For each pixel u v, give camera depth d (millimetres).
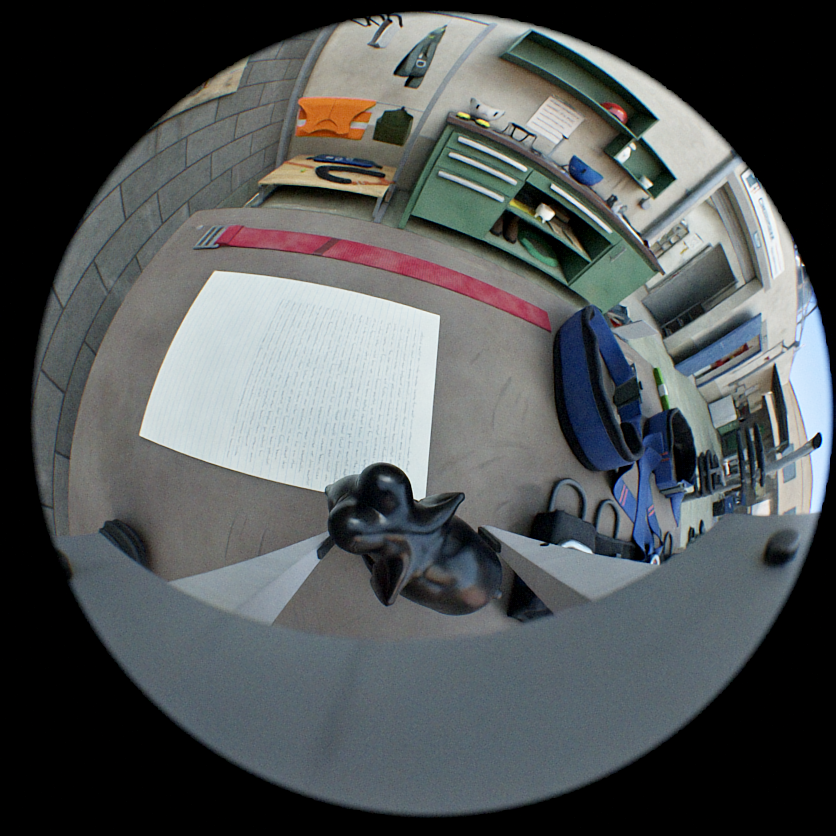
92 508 77
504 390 315
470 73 553
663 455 373
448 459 261
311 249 279
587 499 317
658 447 382
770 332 1350
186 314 194
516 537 103
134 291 157
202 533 152
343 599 183
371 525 102
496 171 959
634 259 1269
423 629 195
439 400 278
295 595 169
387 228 343
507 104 791
